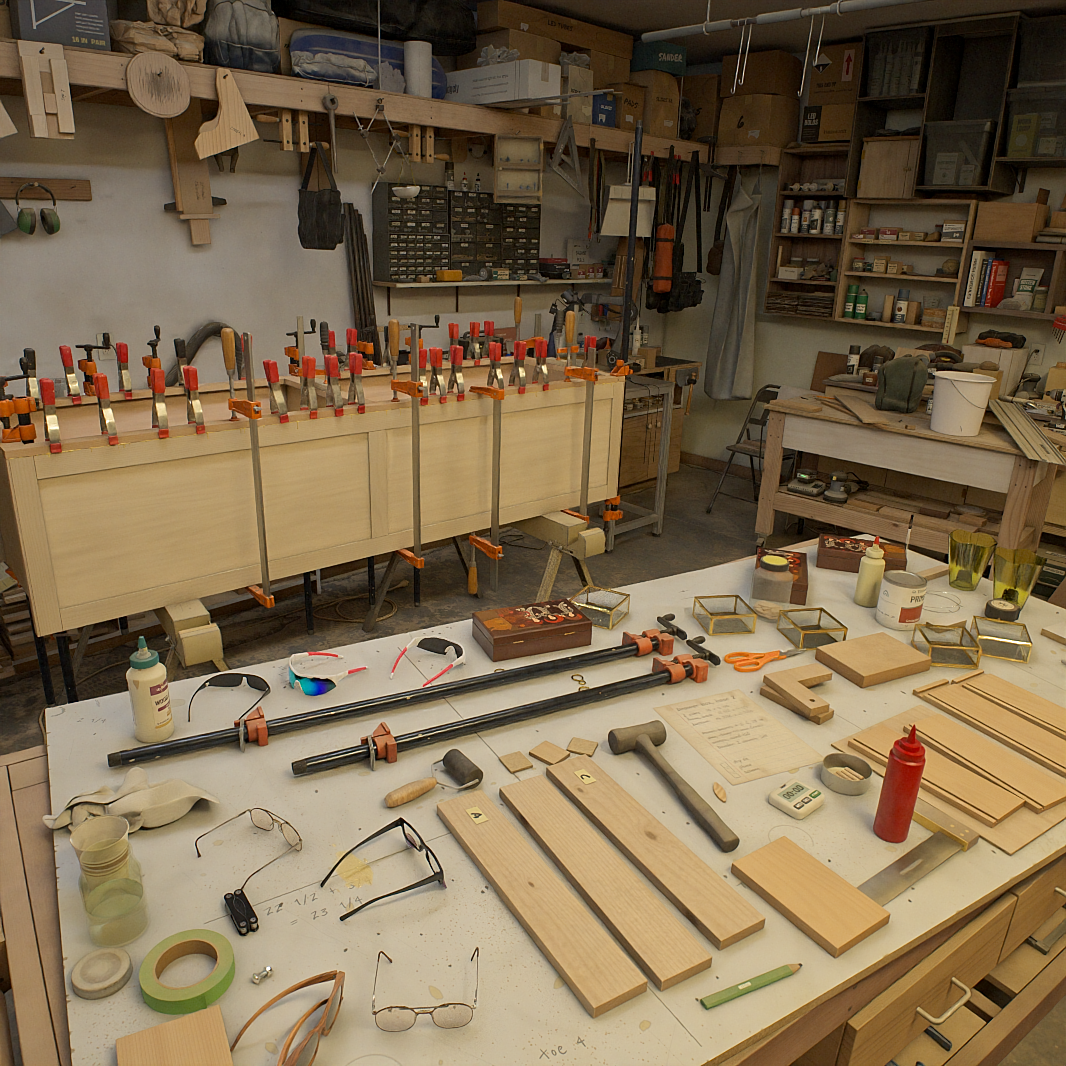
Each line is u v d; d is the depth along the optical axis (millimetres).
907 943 1156
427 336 4891
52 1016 1022
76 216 3456
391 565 3625
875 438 4082
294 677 1745
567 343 2885
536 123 4260
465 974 1091
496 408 2616
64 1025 1011
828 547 2493
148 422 2607
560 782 1463
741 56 5105
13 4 2657
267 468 2284
